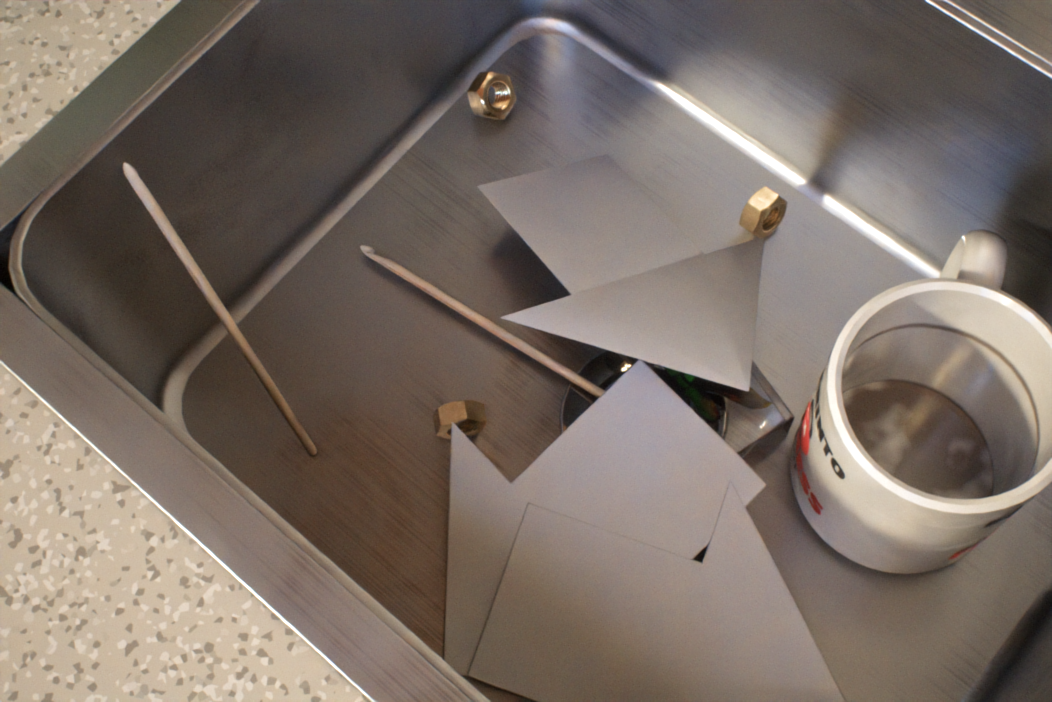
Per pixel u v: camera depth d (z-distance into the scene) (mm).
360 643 364
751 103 555
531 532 505
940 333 480
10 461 391
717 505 501
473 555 507
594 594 498
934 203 518
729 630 490
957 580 507
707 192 573
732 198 571
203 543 377
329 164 553
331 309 562
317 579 371
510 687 493
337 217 577
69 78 439
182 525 379
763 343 546
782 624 489
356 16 499
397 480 533
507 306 558
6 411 397
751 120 566
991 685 489
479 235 571
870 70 481
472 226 573
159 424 391
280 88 488
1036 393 459
